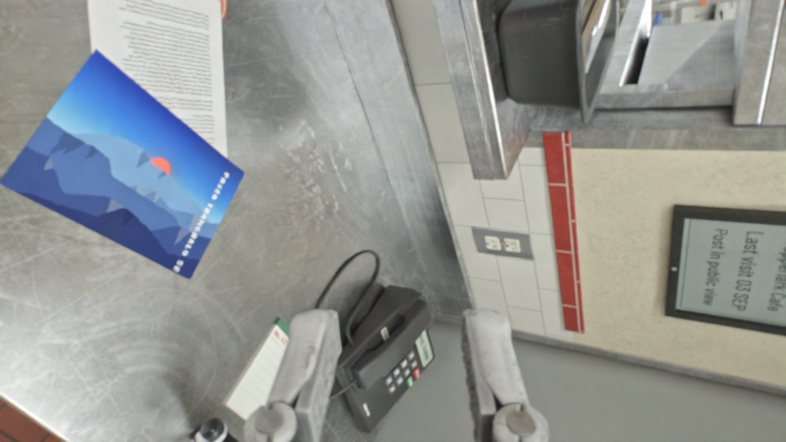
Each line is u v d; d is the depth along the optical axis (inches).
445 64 28.93
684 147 25.76
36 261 16.77
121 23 18.47
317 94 28.35
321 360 5.04
